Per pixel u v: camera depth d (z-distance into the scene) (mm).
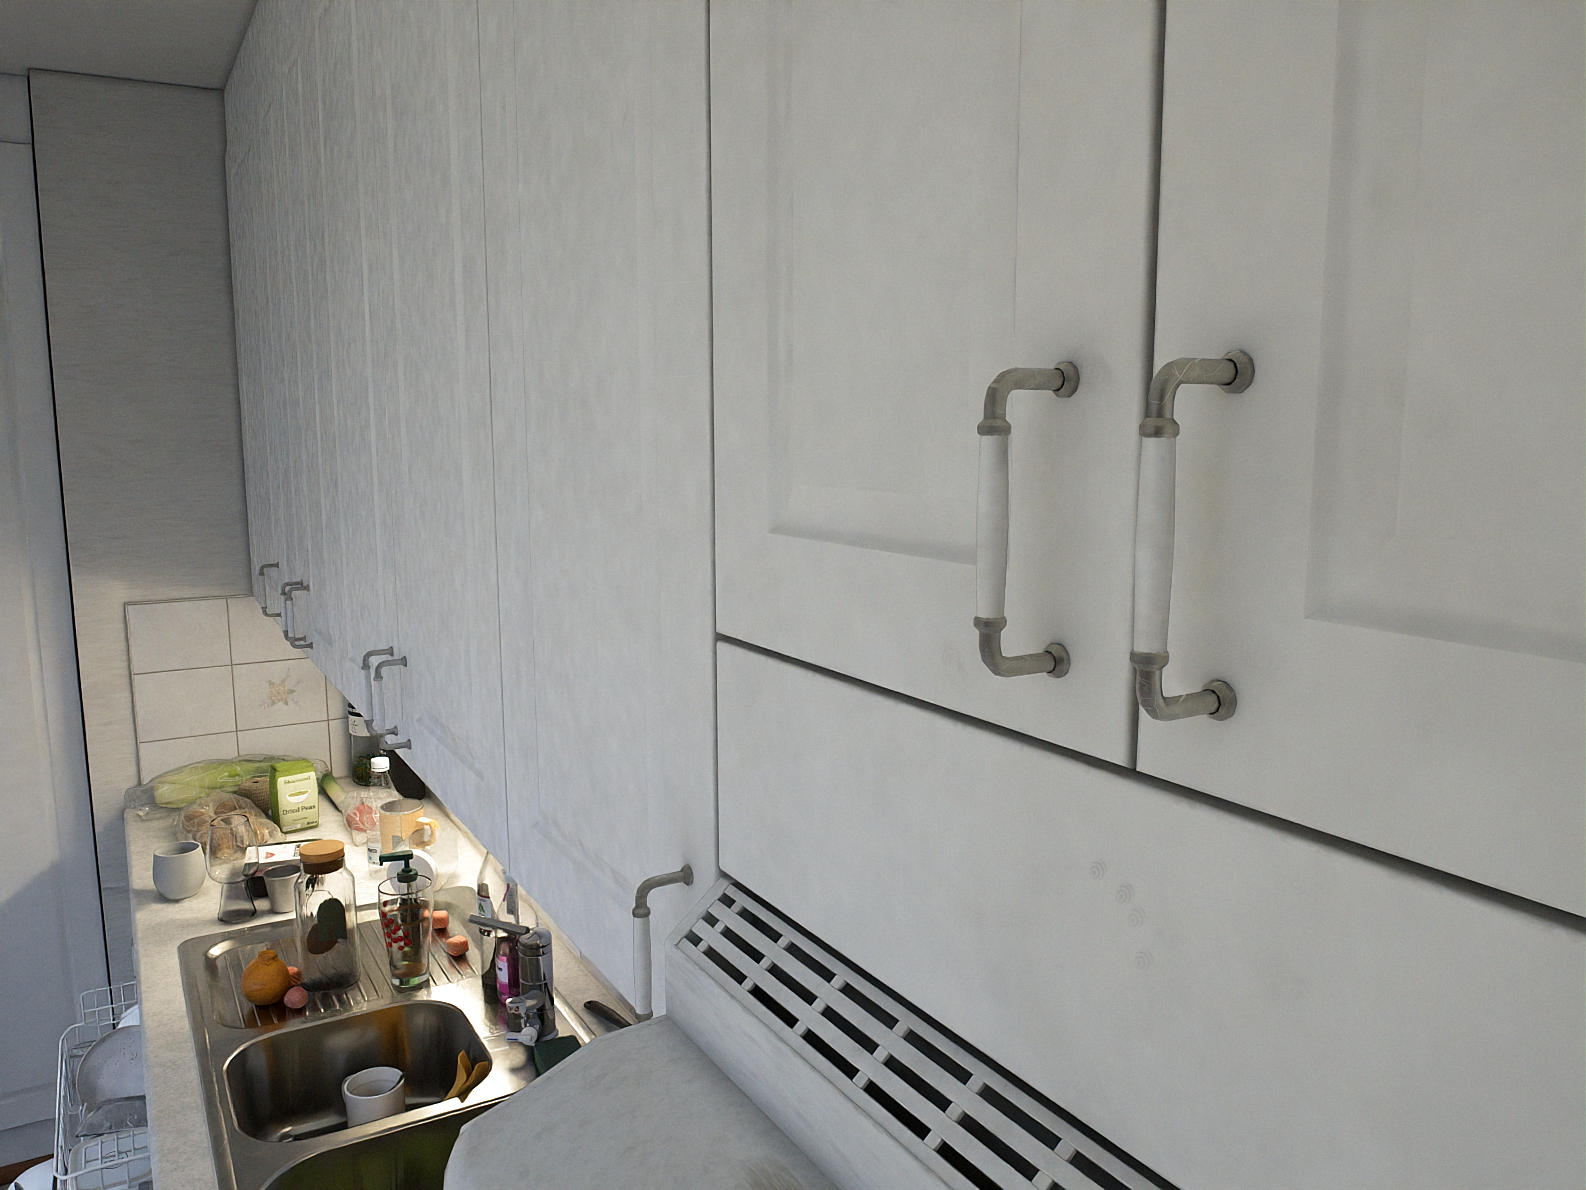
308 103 1588
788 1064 528
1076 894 407
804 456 541
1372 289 300
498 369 933
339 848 1794
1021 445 414
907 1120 538
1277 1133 341
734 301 587
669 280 650
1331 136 302
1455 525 282
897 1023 504
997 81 414
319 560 1790
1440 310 281
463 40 950
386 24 1184
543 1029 1631
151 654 2626
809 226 522
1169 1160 378
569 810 866
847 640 522
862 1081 492
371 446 1386
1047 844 418
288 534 2071
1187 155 342
